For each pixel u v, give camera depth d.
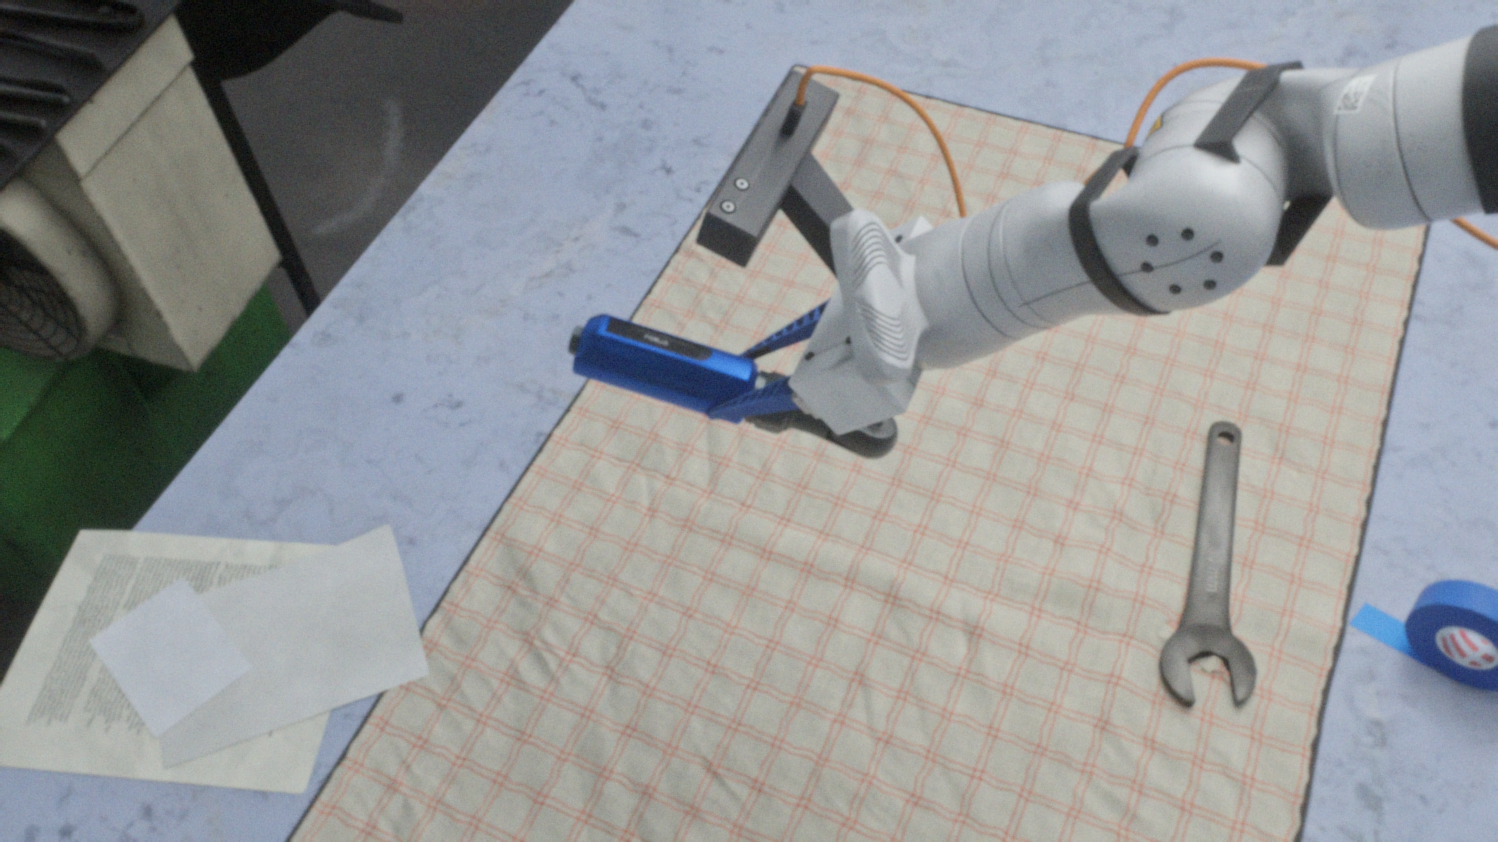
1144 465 1.139
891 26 1.521
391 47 2.997
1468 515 1.092
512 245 1.349
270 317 2.025
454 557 1.130
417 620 1.095
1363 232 1.285
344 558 1.133
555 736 1.025
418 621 1.095
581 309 1.290
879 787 0.984
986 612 1.060
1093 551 1.085
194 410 1.908
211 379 1.928
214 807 1.009
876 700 1.027
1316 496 1.111
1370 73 0.551
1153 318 1.237
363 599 1.108
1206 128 0.591
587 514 1.146
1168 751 0.988
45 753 1.044
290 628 1.097
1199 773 0.976
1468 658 0.989
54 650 1.099
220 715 1.054
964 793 0.978
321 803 1.005
